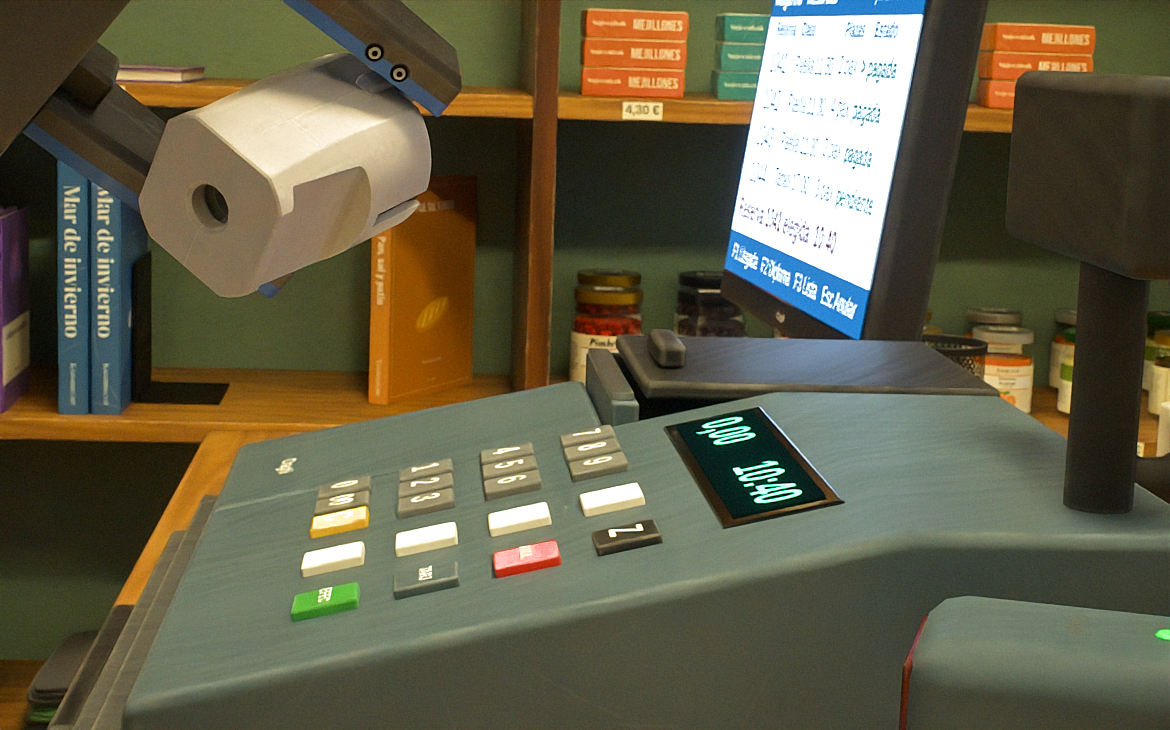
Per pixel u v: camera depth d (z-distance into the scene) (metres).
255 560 0.749
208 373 2.341
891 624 0.619
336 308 2.380
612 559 0.654
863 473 0.698
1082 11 2.384
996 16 2.379
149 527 2.406
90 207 2.055
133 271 2.145
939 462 0.721
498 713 0.615
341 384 2.298
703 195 2.388
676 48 2.111
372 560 0.715
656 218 2.389
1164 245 0.596
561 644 0.613
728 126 2.377
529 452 0.822
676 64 2.114
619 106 2.032
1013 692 0.521
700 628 0.615
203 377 2.313
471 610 0.629
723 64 2.120
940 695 0.526
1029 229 0.690
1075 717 0.517
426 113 2.020
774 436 0.769
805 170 1.380
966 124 2.059
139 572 1.227
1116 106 0.606
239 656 0.631
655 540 0.661
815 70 1.394
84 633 2.348
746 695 0.619
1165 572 0.622
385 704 0.612
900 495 0.666
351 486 0.825
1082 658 0.521
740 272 1.518
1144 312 0.643
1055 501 0.665
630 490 0.725
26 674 2.364
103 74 0.386
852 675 0.621
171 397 2.167
